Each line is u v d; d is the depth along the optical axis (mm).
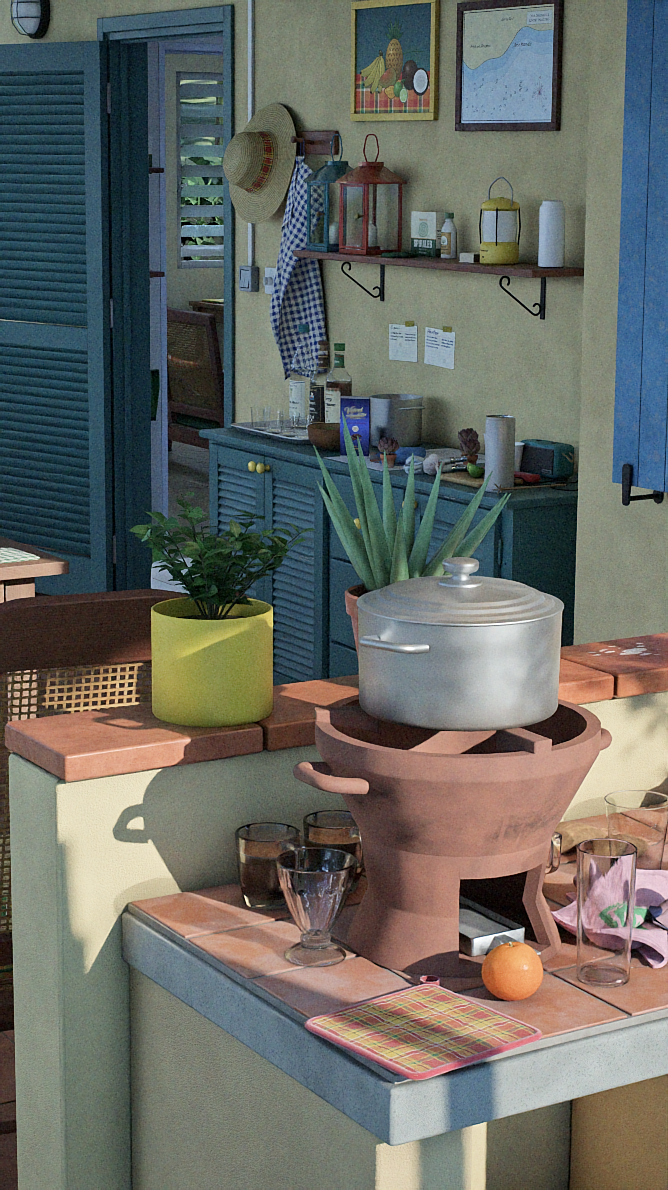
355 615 2909
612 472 5062
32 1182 2830
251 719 2770
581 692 3012
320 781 2429
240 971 2491
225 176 7333
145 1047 2714
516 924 2549
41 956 2734
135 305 8222
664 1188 2987
